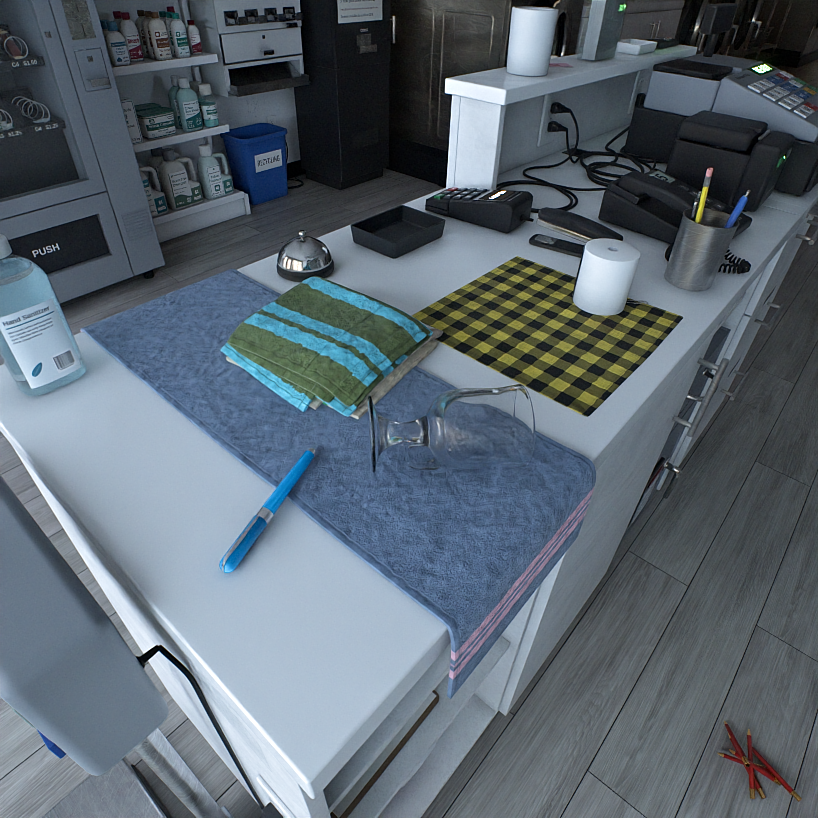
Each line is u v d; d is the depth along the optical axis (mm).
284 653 389
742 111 1152
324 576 437
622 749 1174
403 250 869
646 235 957
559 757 1160
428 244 912
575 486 517
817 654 1343
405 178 3914
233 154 3290
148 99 2903
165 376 618
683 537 1608
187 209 3019
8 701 341
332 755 341
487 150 1004
